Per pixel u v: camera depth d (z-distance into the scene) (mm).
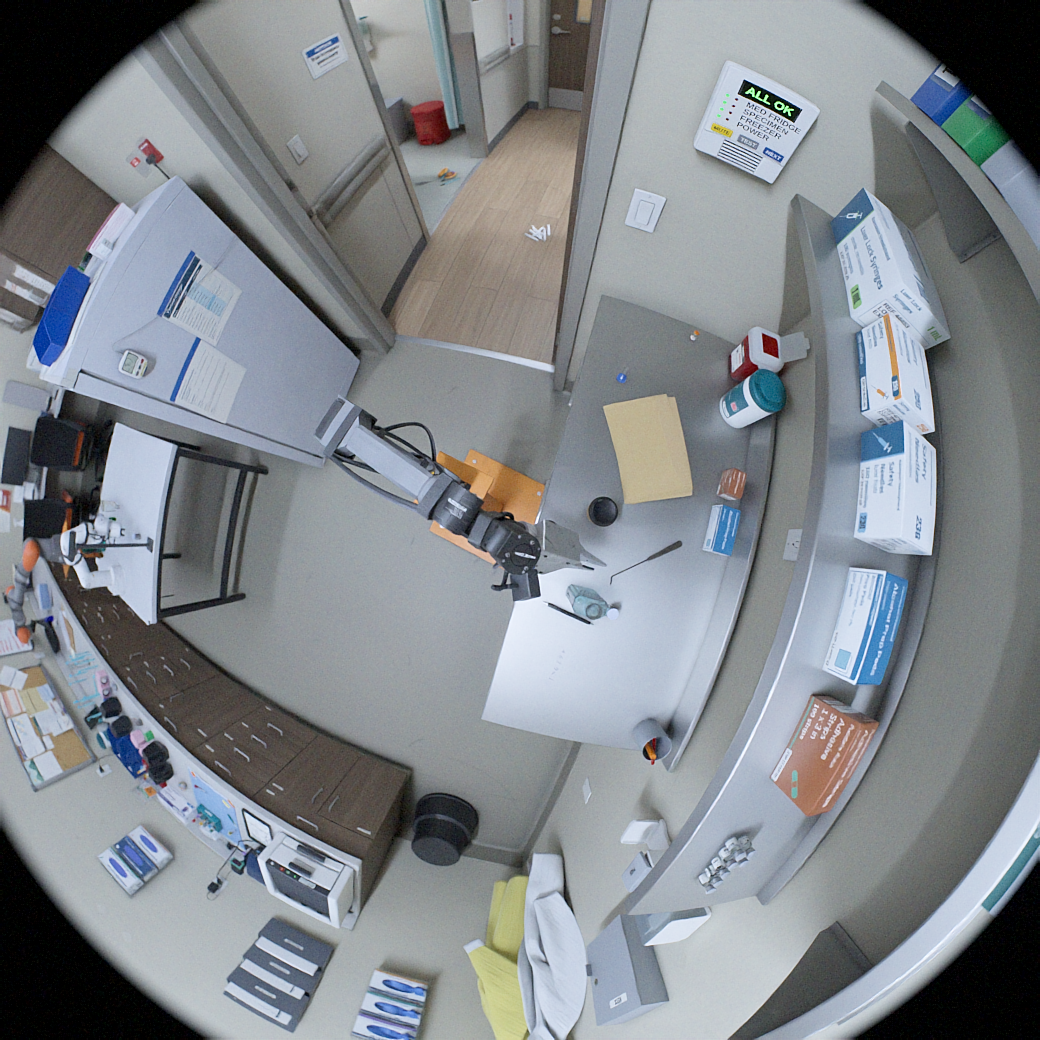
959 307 176
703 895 265
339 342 1486
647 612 837
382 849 1203
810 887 193
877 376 257
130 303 381
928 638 238
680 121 295
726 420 844
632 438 844
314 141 609
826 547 284
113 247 256
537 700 830
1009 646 100
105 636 1042
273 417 1219
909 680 246
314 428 1544
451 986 527
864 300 260
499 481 1721
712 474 849
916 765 169
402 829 1581
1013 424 120
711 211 480
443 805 1561
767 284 608
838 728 217
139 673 1060
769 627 620
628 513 846
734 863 234
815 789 202
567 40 984
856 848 175
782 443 729
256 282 822
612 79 241
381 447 470
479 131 1541
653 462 837
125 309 374
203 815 768
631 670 831
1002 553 140
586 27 798
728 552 785
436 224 1797
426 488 446
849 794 244
